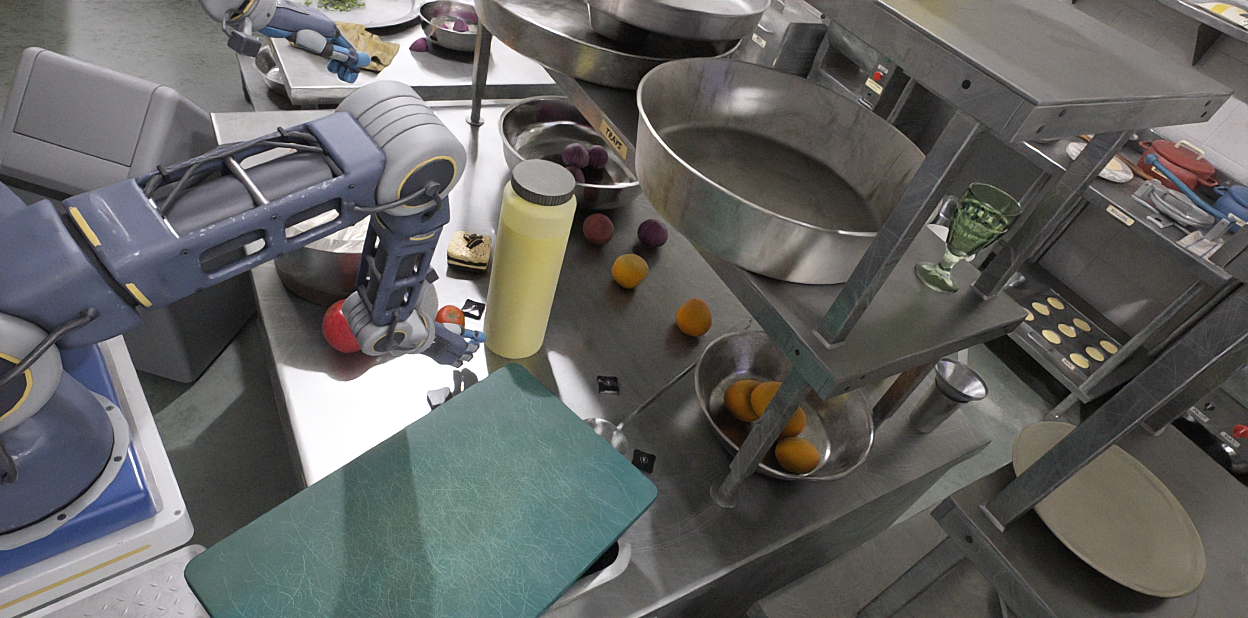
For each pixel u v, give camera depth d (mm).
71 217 474
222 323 1985
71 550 558
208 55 3181
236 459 1813
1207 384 832
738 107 1161
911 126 3500
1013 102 562
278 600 707
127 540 575
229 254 1912
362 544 770
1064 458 640
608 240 1450
